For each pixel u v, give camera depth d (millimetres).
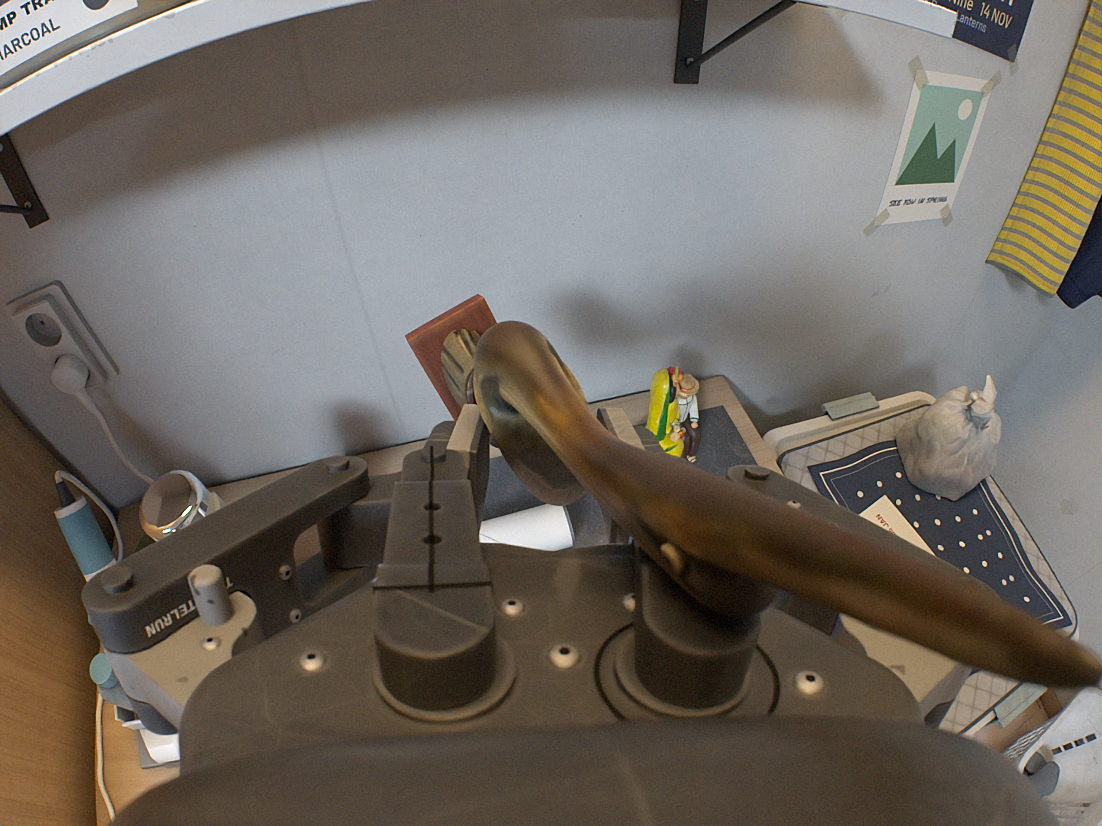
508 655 54
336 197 376
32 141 241
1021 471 1086
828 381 777
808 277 585
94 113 252
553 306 525
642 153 417
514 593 66
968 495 604
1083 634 874
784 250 542
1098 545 843
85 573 345
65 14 129
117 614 51
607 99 372
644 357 619
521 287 496
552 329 548
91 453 478
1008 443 1122
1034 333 901
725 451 588
